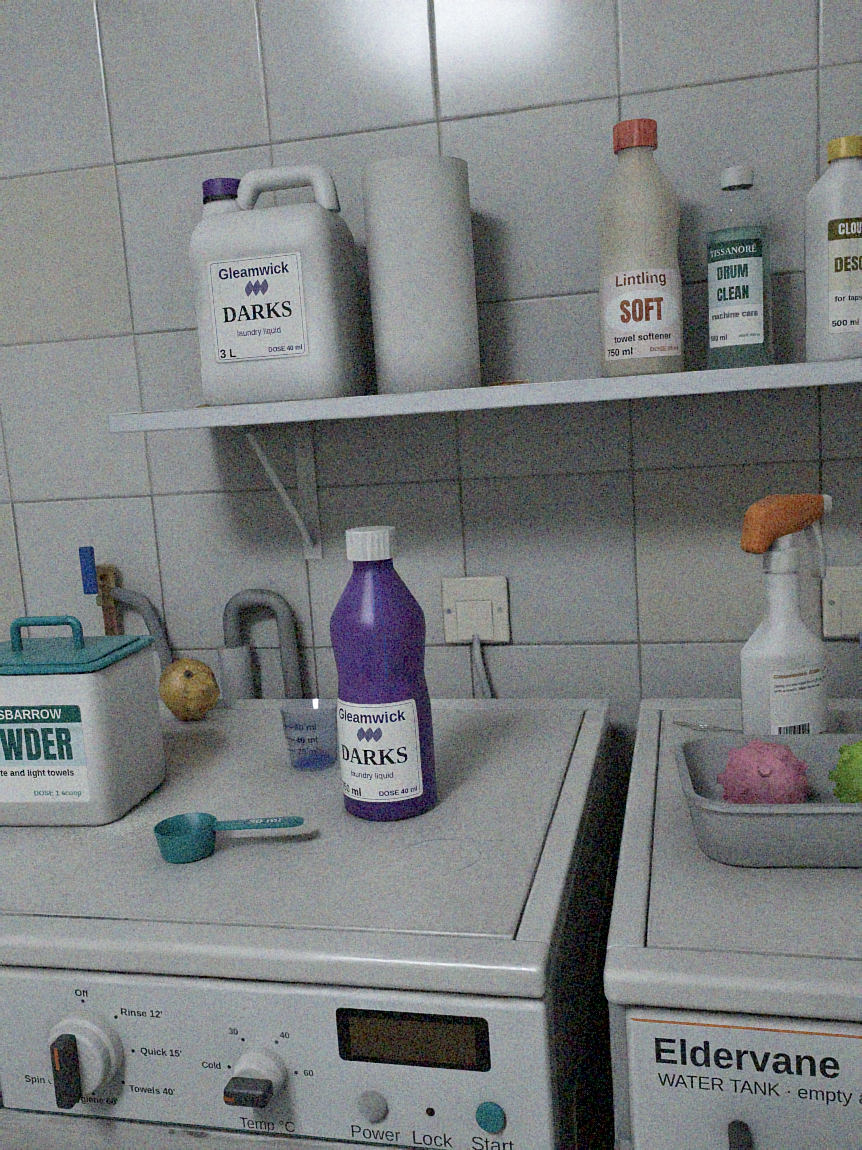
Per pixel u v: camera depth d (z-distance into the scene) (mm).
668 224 998
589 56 1136
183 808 930
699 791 861
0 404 1365
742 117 1111
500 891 728
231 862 807
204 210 1117
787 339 1135
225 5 1217
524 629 1253
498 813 868
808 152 1102
